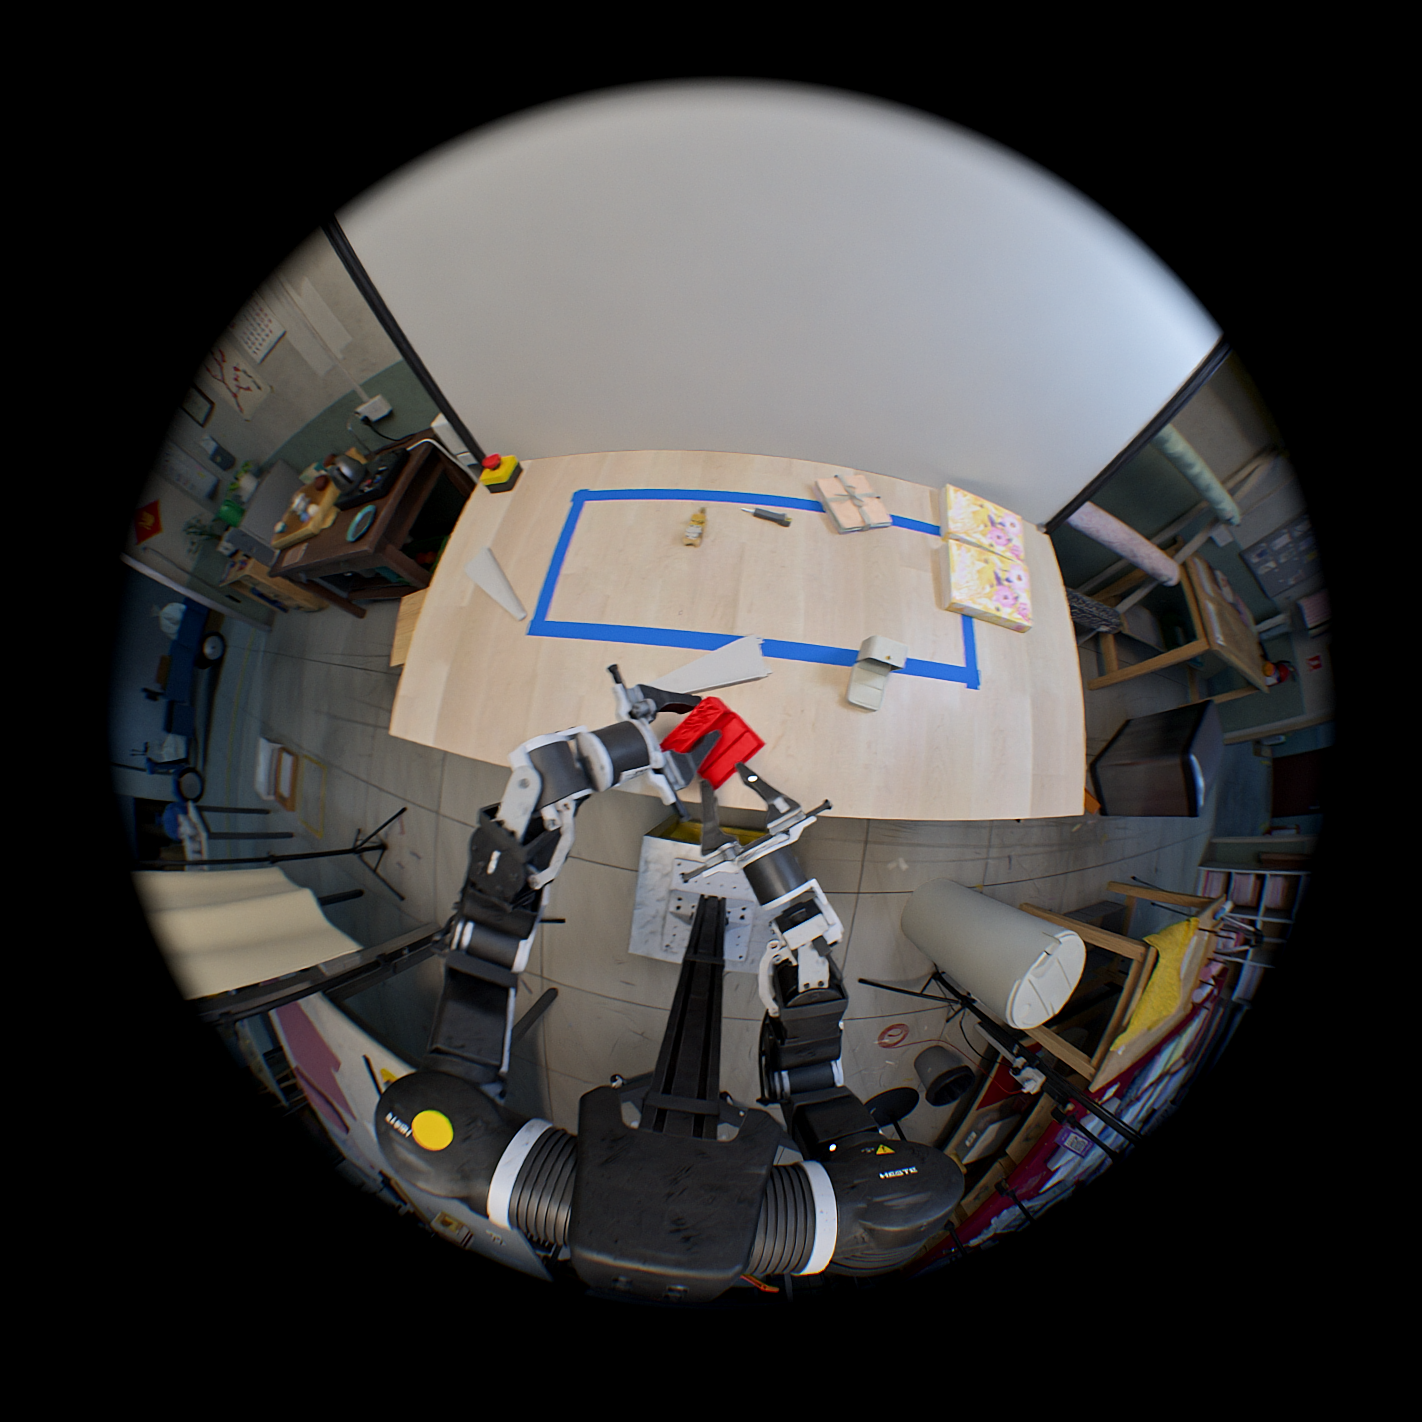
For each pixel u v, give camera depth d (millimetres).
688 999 345
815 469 623
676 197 151
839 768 499
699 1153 105
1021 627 523
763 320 345
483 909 243
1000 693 516
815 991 257
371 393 605
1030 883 1113
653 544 587
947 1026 977
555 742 271
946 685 522
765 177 118
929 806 482
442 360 349
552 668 542
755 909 741
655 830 866
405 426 818
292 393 390
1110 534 643
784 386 464
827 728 513
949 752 498
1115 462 328
